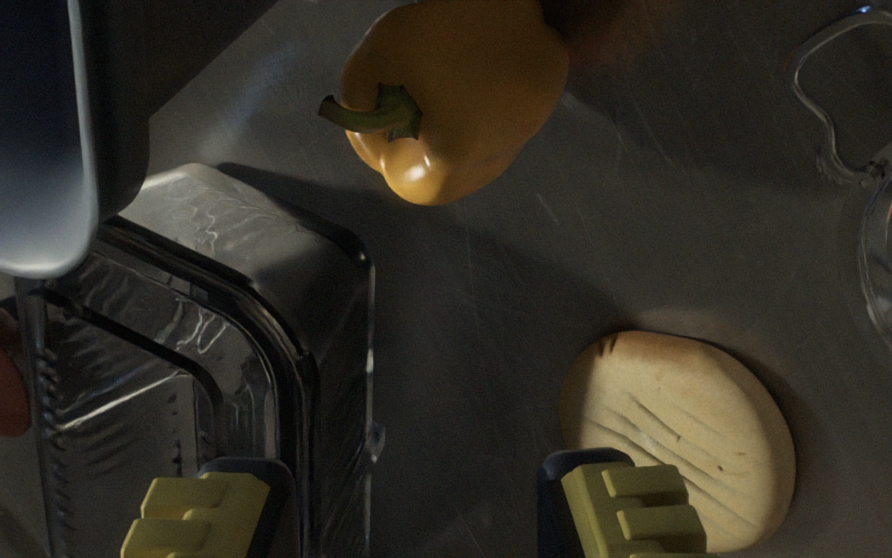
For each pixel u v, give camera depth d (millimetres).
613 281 499
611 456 265
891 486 482
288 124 538
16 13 439
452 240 525
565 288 510
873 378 467
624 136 471
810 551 511
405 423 579
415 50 422
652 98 460
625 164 476
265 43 526
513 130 428
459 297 536
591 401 508
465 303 535
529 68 433
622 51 458
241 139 552
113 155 377
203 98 552
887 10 392
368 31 433
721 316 484
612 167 479
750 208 461
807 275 462
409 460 587
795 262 462
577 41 464
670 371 488
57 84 422
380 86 433
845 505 495
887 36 415
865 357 465
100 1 354
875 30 416
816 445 489
